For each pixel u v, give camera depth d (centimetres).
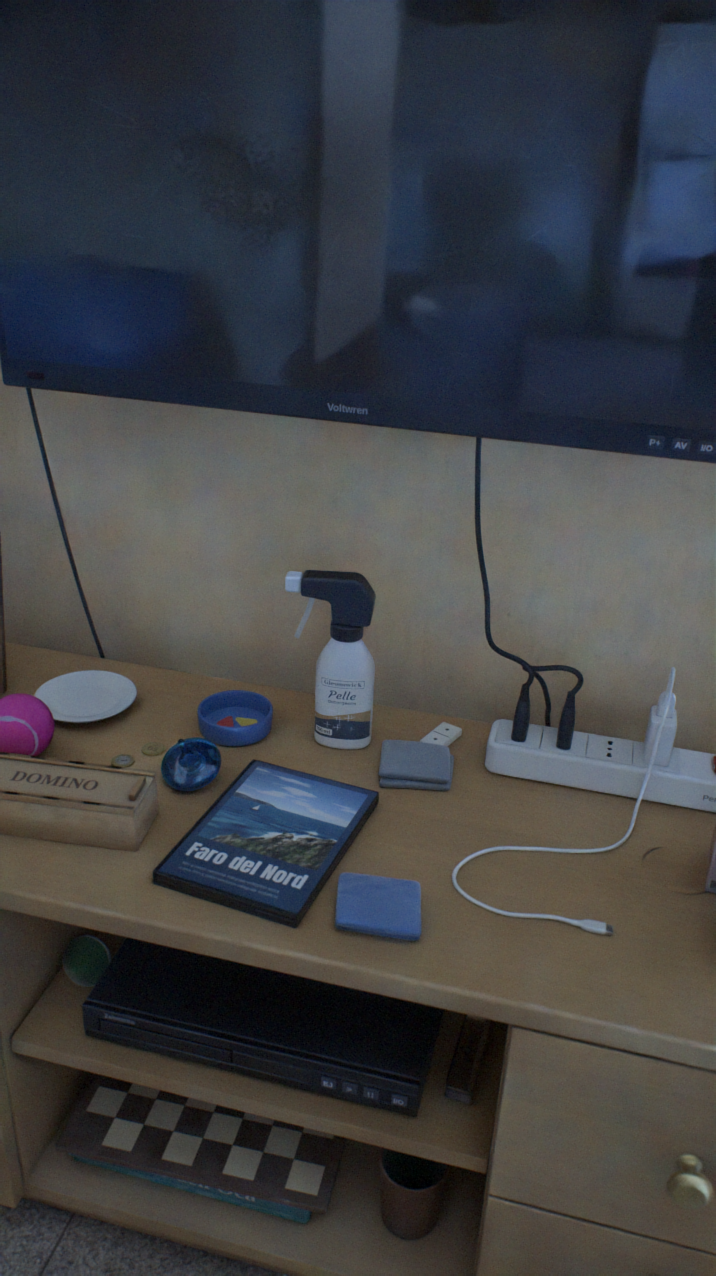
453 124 86.5
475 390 95.5
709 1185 79.7
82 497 122.5
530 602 113.8
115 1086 115.9
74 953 107.3
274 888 88.5
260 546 119.3
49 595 129.8
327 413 100.1
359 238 92.3
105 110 93.1
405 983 82.0
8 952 99.9
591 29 81.1
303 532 117.1
